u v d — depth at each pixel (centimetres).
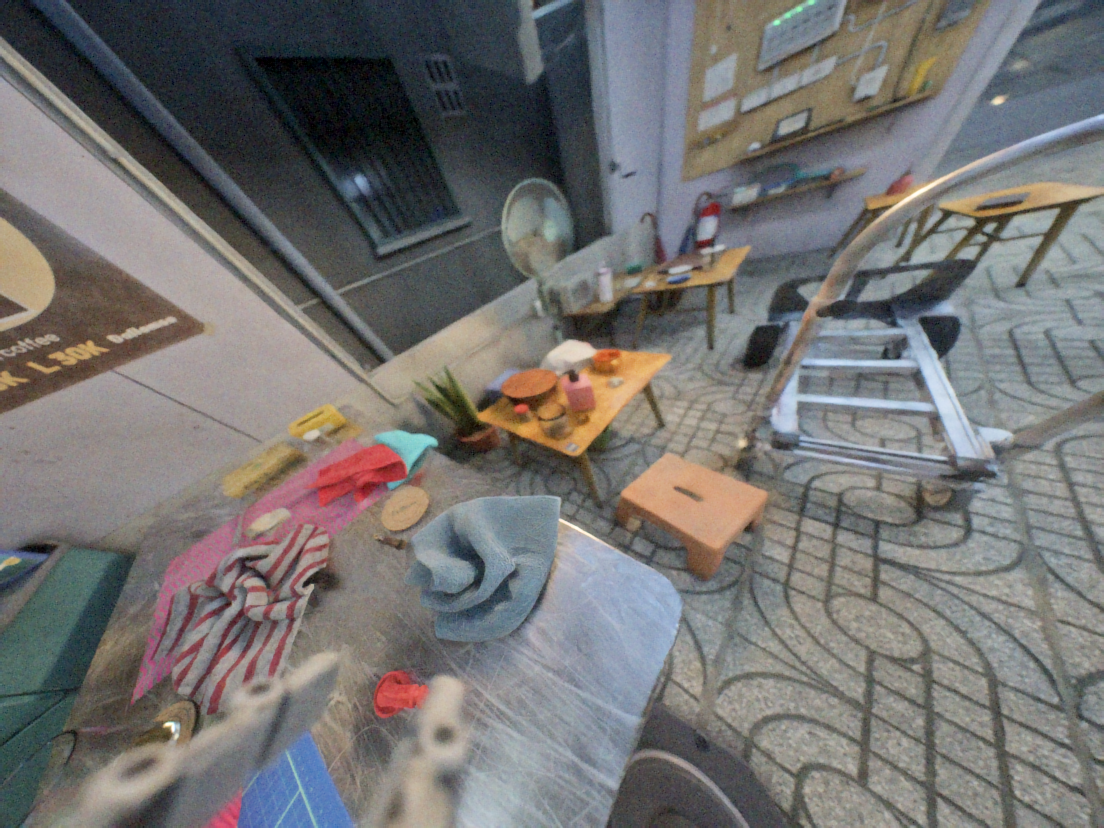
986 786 41.8
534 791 18.9
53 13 84.3
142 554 60.6
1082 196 94.7
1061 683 46.2
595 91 151.1
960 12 119.8
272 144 129.5
